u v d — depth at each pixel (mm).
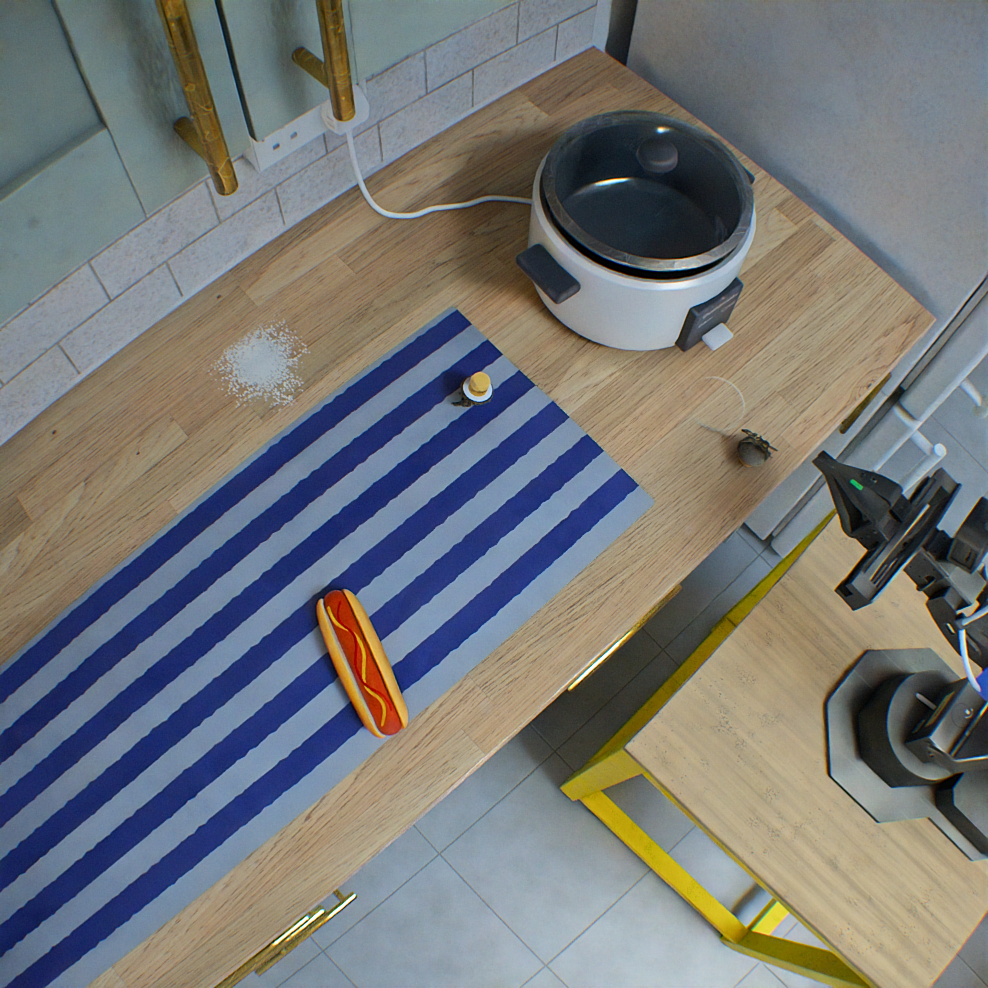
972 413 2014
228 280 999
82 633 840
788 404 963
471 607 868
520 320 989
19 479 901
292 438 927
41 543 876
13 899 738
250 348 966
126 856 764
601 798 1541
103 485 902
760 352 986
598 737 1716
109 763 795
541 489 915
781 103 1019
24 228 375
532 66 1120
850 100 929
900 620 1009
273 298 991
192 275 970
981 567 693
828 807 927
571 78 1139
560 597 876
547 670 849
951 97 811
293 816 788
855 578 692
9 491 896
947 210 924
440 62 987
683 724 960
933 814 915
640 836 1518
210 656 840
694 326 902
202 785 793
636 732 976
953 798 879
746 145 1123
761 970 1548
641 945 1567
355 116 875
